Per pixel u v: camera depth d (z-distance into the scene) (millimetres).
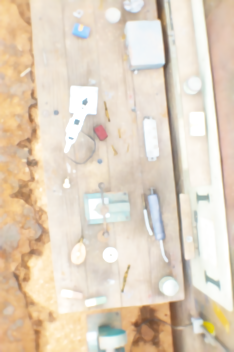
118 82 3366
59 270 3301
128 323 4177
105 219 2993
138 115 3369
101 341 3088
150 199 3312
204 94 2545
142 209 3354
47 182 3311
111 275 3327
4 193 4135
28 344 4113
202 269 2898
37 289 4126
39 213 4148
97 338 3071
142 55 3234
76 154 3331
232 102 2220
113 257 3316
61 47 3342
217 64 2371
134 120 3367
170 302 4100
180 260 3365
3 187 4136
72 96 3324
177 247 3365
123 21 3380
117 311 4168
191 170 2568
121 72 3369
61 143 3325
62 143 3325
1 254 4119
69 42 3347
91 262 3319
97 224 3329
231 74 2194
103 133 3296
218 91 2399
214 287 2676
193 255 3053
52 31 3340
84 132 3339
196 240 2983
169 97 3466
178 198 3484
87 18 3361
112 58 3367
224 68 2277
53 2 3346
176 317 3907
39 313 4130
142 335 4191
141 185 3358
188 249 3051
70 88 3340
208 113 2510
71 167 3326
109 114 3355
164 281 3251
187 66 2581
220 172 2443
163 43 3476
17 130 4157
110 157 3348
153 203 3305
